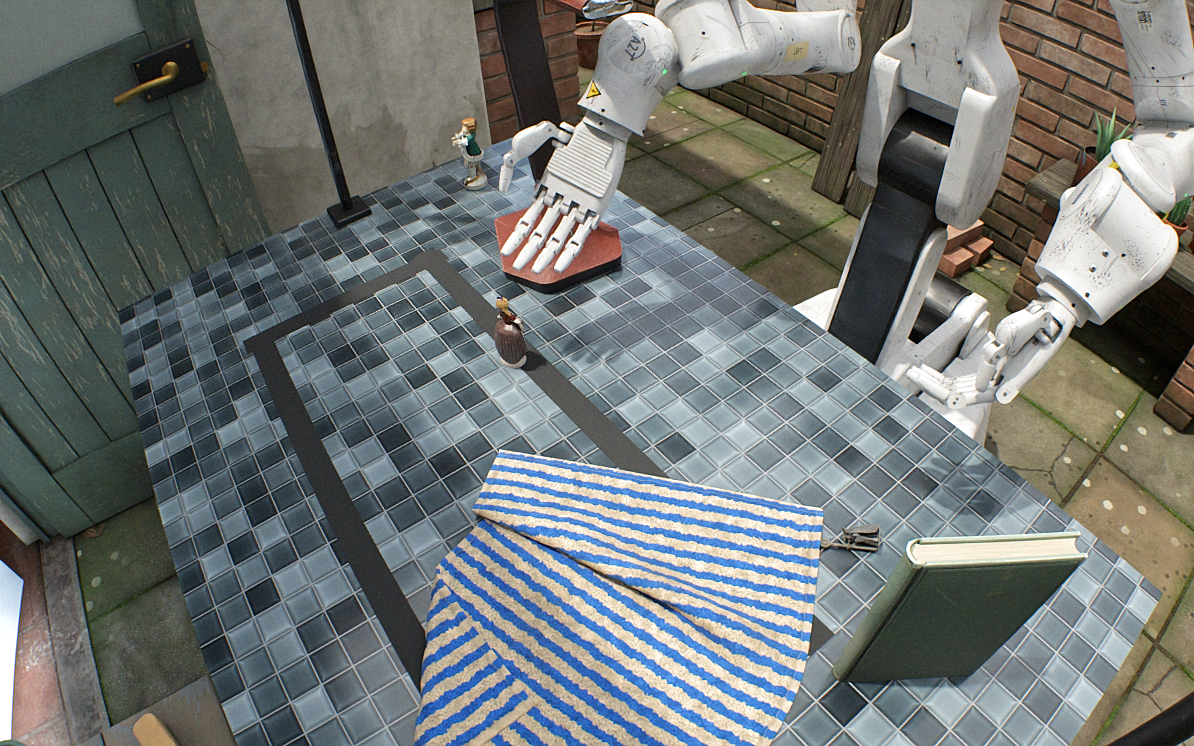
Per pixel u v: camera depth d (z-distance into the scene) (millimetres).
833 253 2266
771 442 727
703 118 3004
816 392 775
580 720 526
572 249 741
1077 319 517
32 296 1158
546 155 857
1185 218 1462
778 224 2389
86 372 1330
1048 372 1849
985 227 2262
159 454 734
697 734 514
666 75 683
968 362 1363
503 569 628
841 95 2316
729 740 510
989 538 400
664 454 722
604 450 728
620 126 698
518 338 785
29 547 1496
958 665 515
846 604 592
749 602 596
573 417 761
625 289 913
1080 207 498
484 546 646
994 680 526
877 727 510
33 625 1337
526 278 908
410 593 615
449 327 872
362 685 550
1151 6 570
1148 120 711
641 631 581
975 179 912
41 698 1203
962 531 637
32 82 929
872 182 1058
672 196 2533
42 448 1350
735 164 2698
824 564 623
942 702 519
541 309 890
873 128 984
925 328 1419
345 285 945
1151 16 587
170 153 1190
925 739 498
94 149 1087
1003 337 505
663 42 642
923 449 711
